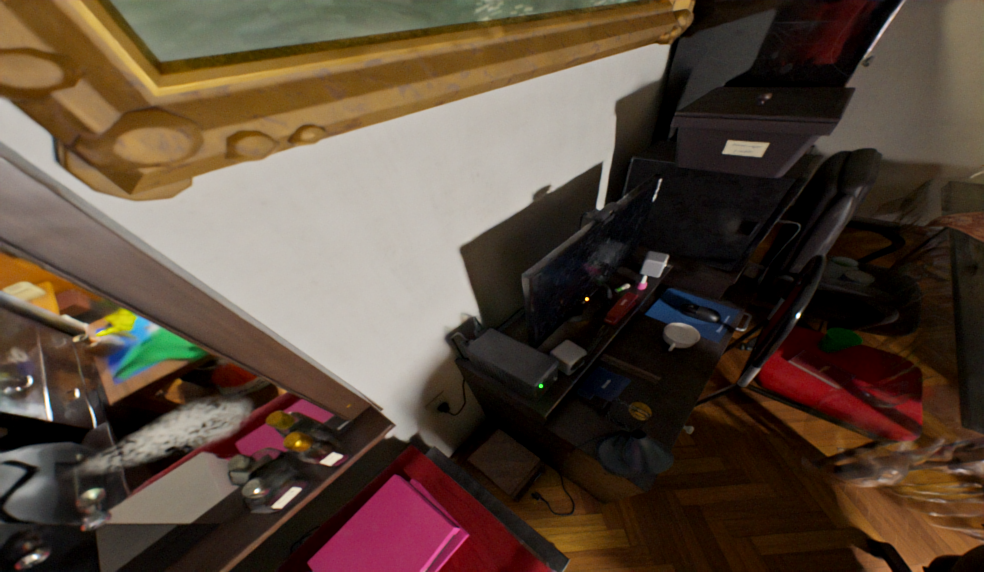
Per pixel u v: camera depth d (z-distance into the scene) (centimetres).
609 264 90.3
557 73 63.2
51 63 19.7
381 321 62.0
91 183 25.4
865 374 104.5
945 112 177.4
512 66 47.1
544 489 124.6
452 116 50.4
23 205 19.9
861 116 196.7
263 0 28.4
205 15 26.4
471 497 63.0
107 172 25.1
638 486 69.5
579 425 80.9
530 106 62.3
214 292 35.3
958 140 181.8
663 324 103.2
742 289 111.7
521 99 59.6
